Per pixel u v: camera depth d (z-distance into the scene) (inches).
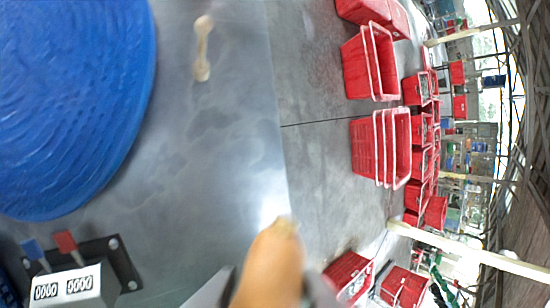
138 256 6.39
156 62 6.41
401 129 53.84
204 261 8.23
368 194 71.24
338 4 52.60
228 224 8.87
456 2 167.16
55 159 3.33
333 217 59.92
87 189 4.38
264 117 9.54
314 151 52.78
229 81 8.36
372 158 52.96
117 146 5.04
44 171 3.06
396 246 99.39
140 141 6.39
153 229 6.83
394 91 53.22
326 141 55.15
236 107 8.68
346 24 57.88
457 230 161.52
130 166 6.20
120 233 5.94
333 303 2.26
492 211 166.47
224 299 2.53
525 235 51.87
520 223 64.08
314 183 53.74
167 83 6.81
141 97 5.42
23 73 2.00
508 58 91.04
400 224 77.56
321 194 55.73
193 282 7.90
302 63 48.29
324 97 53.53
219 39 7.84
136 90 5.26
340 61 56.69
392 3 55.33
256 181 9.57
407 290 69.98
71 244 3.86
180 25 6.72
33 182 2.73
